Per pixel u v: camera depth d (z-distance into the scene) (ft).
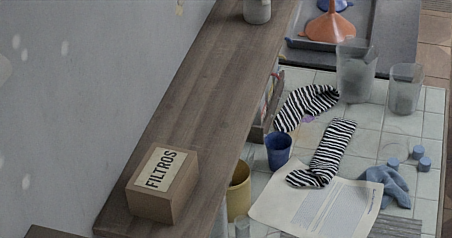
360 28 6.886
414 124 5.815
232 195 4.878
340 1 7.128
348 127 5.781
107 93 3.260
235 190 4.850
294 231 4.992
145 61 3.687
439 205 5.102
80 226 3.174
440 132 5.721
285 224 5.047
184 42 4.295
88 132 3.116
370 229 4.963
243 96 4.000
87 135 3.110
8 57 2.357
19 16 2.384
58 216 2.933
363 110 5.987
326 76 6.378
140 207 3.278
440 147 5.583
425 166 5.324
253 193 5.311
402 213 5.069
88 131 3.114
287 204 5.197
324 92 6.155
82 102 3.007
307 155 5.598
